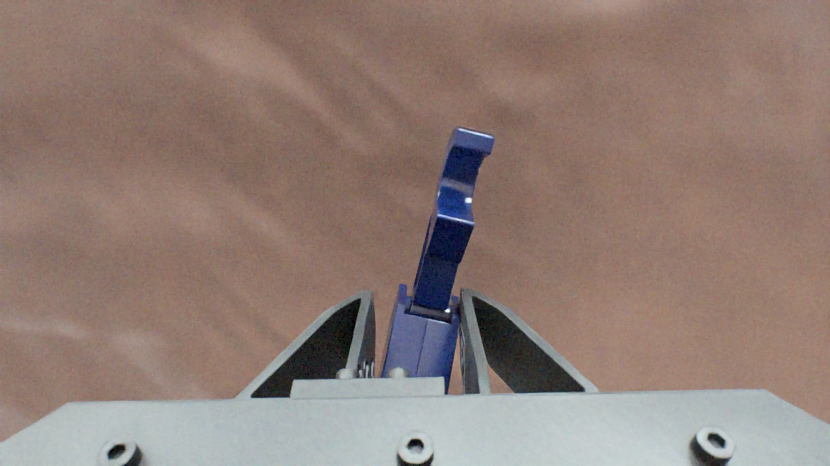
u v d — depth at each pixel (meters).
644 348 0.240
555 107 0.229
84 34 0.240
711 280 0.234
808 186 0.225
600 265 0.237
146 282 0.255
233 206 0.246
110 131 0.246
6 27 0.243
